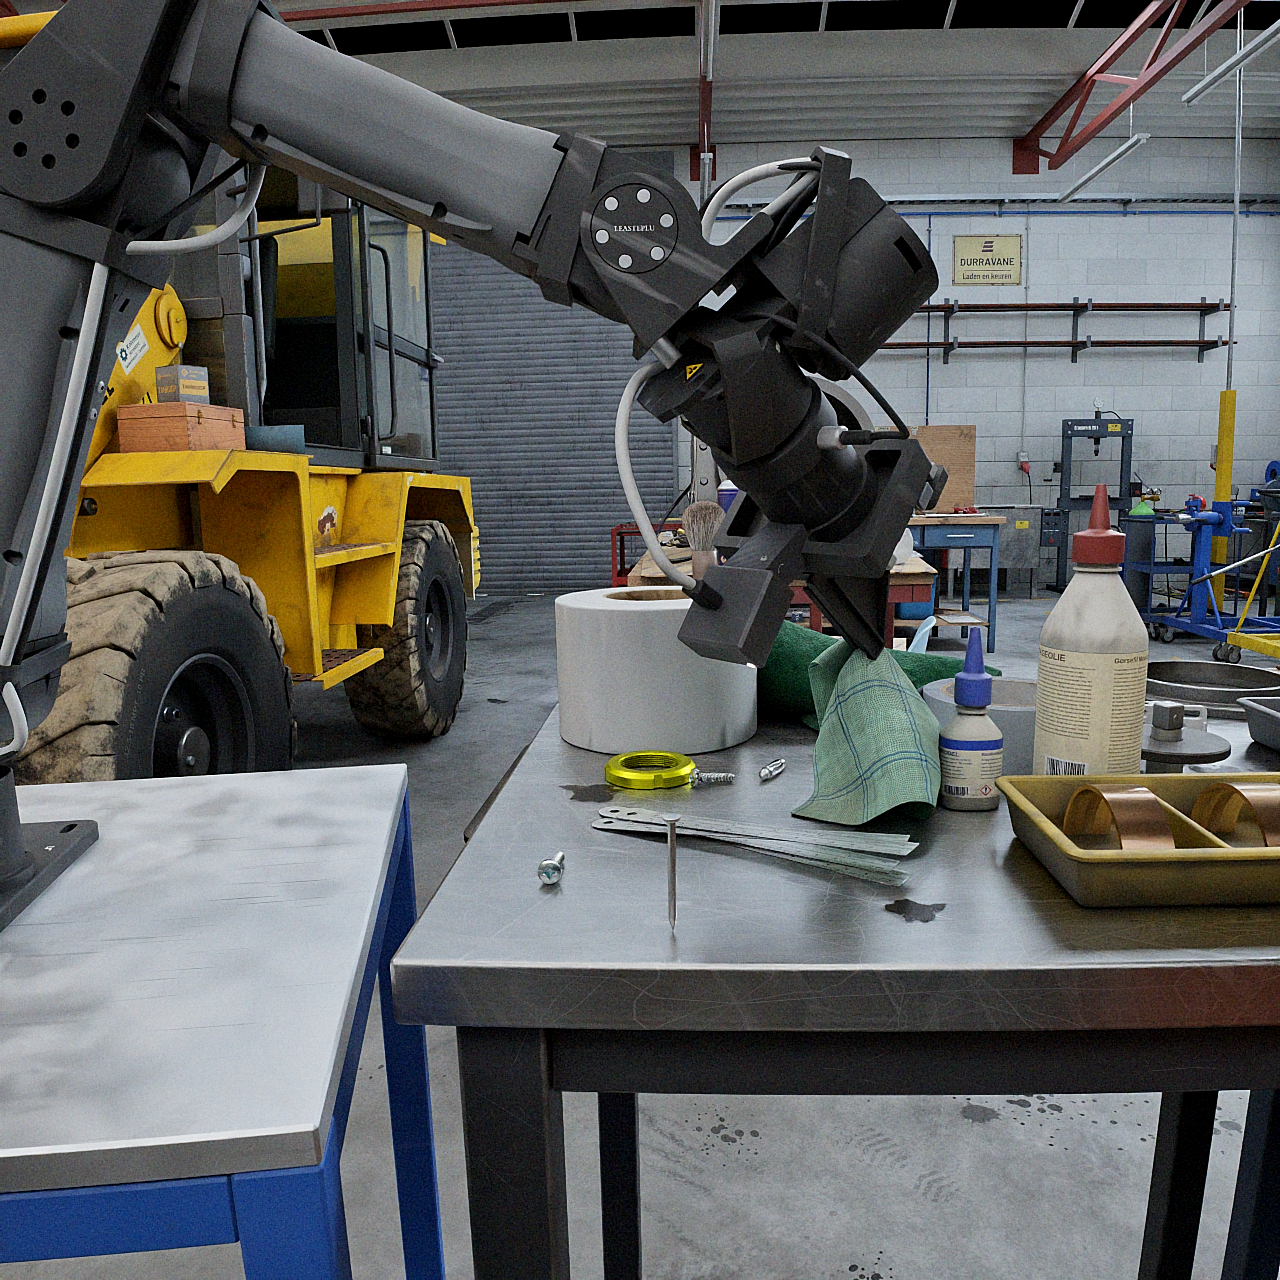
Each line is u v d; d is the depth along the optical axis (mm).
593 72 7619
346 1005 375
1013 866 455
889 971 364
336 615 3444
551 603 9217
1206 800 470
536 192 394
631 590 753
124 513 2508
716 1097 1671
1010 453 9460
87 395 399
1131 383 9278
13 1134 291
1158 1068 396
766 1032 403
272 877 501
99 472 2214
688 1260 1301
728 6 7247
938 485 474
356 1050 400
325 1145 310
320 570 3360
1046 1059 398
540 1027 377
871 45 7461
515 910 420
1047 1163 1469
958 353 9334
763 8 7262
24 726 425
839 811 528
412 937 395
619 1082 411
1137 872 396
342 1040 358
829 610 507
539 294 9444
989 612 6025
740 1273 1276
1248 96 7934
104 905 466
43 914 455
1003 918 400
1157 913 399
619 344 9470
